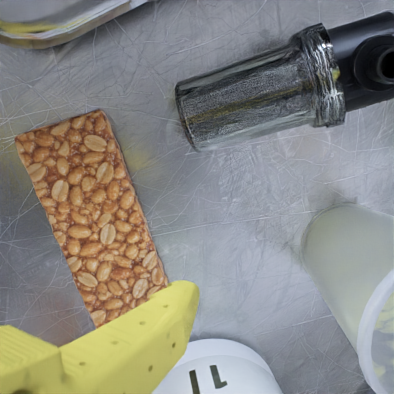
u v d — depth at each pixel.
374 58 0.158
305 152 0.238
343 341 0.275
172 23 0.210
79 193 0.209
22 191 0.219
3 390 0.069
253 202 0.241
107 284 0.223
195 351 0.242
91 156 0.205
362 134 0.241
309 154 0.239
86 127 0.202
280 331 0.265
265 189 0.240
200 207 0.236
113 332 0.104
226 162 0.232
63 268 0.232
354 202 0.251
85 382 0.086
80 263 0.218
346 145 0.241
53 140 0.201
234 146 0.231
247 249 0.247
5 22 0.154
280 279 0.256
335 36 0.179
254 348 0.265
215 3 0.211
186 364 0.233
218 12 0.212
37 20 0.155
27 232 0.224
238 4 0.213
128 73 0.213
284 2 0.216
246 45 0.218
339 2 0.220
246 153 0.233
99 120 0.203
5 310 0.233
